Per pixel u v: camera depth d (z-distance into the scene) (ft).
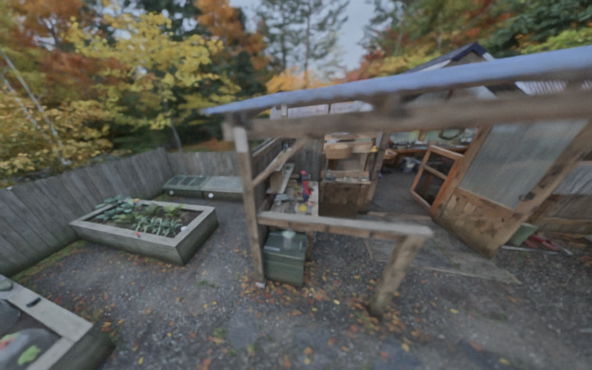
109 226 9.666
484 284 6.110
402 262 4.178
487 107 2.445
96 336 4.920
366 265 7.332
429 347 4.718
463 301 5.666
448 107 2.574
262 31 65.212
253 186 4.500
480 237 7.238
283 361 4.771
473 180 7.464
